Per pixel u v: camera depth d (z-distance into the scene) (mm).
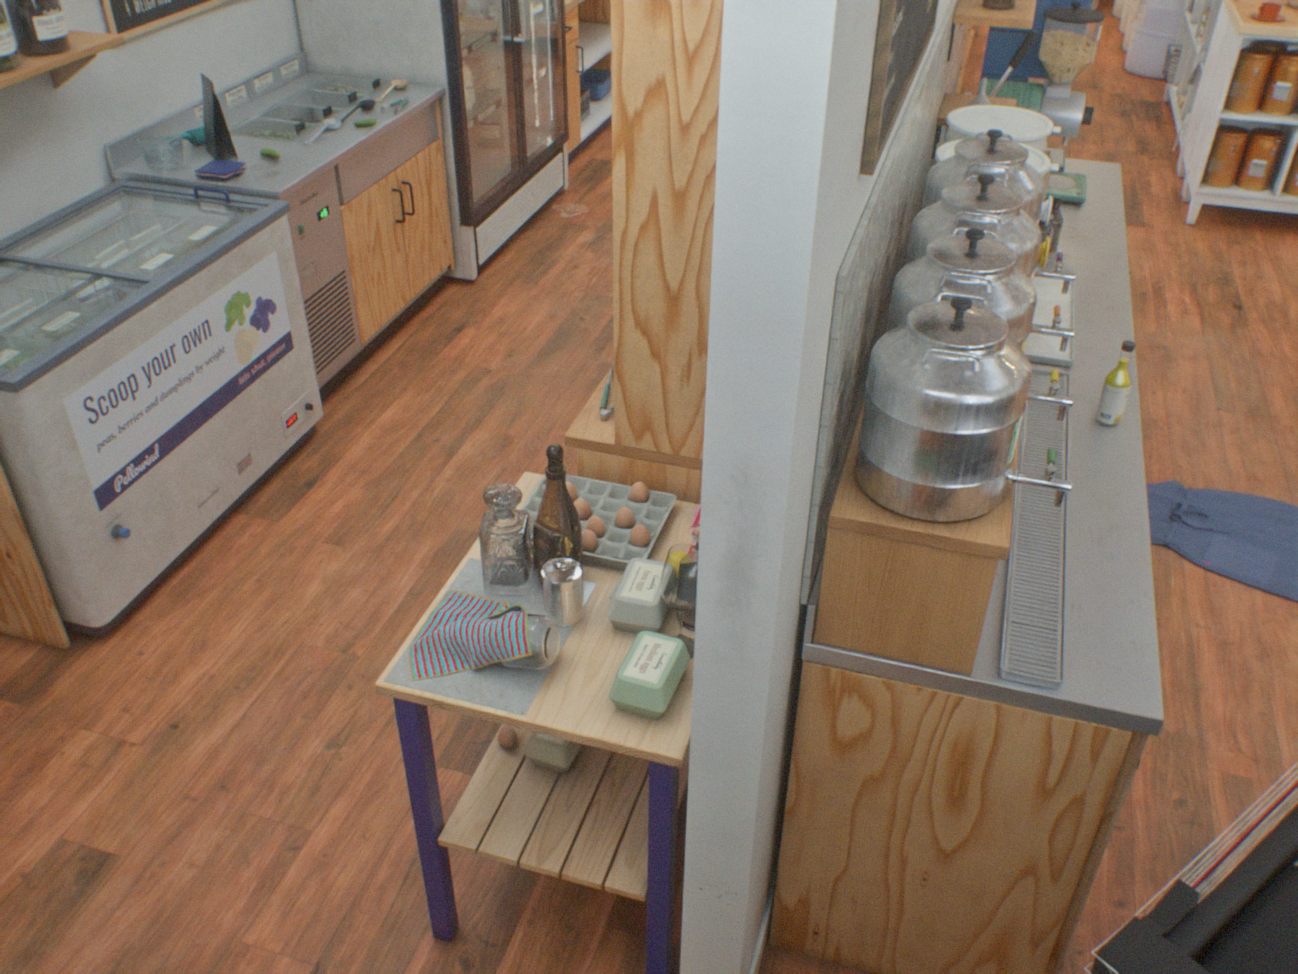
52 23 3359
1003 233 2147
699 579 1671
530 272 5400
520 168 5511
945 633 1923
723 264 1381
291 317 3886
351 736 3026
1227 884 1152
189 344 3395
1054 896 2179
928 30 2264
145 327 3200
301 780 2904
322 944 2528
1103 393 2589
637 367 2412
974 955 2346
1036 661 1959
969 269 1922
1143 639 2035
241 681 3189
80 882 2653
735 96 1265
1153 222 5955
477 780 2450
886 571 1888
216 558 3632
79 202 3731
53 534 3069
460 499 3904
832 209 1448
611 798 2414
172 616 3407
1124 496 2393
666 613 2233
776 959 2507
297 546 3686
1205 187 5818
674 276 2268
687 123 2088
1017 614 2081
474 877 2673
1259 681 3219
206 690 3159
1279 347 4842
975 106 3056
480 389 4509
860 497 1893
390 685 2067
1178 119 6754
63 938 2534
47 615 3215
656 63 2044
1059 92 3617
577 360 4707
